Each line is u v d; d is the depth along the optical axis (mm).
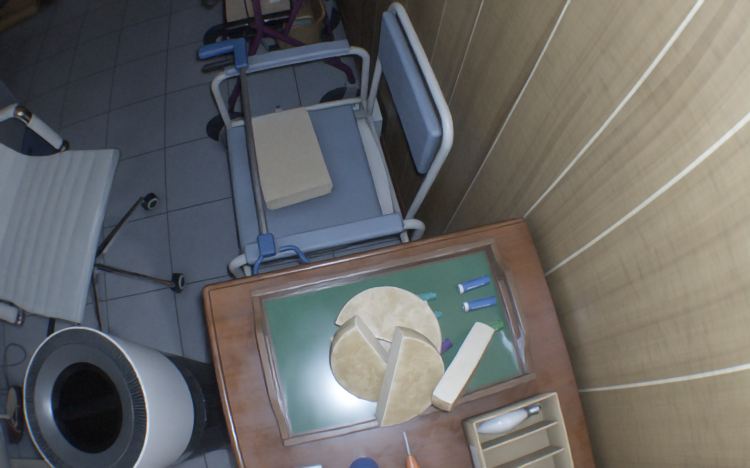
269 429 559
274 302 616
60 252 977
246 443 549
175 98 1805
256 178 911
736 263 293
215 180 1671
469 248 638
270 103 1810
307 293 623
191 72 1861
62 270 963
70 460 461
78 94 1807
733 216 290
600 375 554
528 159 664
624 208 455
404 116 927
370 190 1146
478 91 783
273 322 605
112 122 1752
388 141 1635
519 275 656
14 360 1343
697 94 302
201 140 1732
